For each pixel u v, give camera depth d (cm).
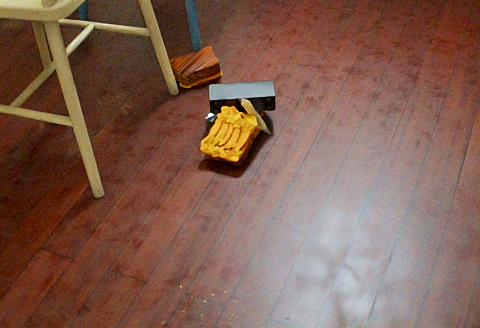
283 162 159.1
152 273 137.8
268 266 136.9
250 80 184.0
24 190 159.0
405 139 161.7
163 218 148.9
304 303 129.5
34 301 134.5
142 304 132.2
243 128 158.3
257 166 158.8
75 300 134.0
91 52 201.1
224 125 159.7
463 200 145.6
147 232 146.2
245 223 146.0
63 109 181.3
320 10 208.5
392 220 143.1
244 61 190.9
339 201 148.5
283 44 195.8
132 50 199.9
